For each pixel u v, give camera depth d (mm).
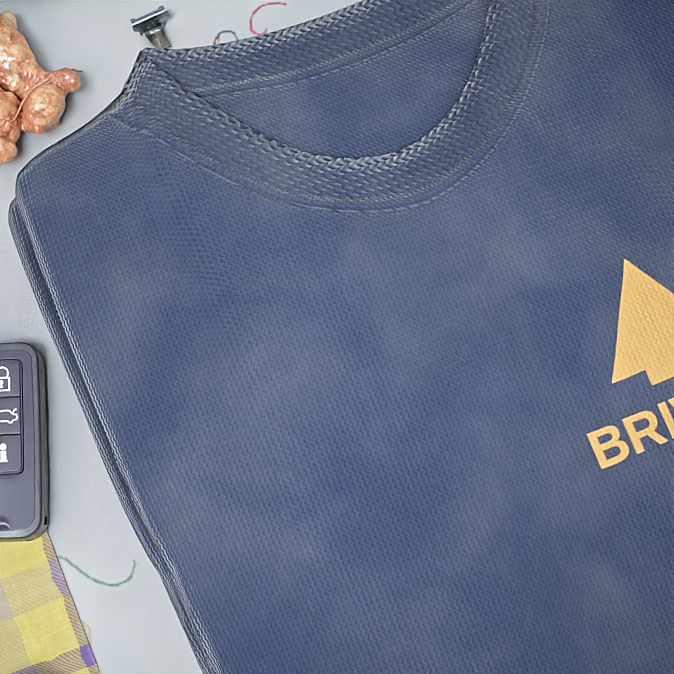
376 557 460
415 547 462
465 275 484
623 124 498
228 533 460
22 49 544
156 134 501
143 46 563
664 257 484
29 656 507
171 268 486
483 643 455
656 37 503
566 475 473
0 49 541
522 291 481
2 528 503
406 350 476
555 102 499
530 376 478
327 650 453
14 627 509
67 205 488
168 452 467
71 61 561
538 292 480
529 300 480
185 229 490
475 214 487
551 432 475
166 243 489
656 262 483
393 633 455
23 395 514
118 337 476
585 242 484
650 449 470
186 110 504
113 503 520
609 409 473
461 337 480
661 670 458
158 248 488
